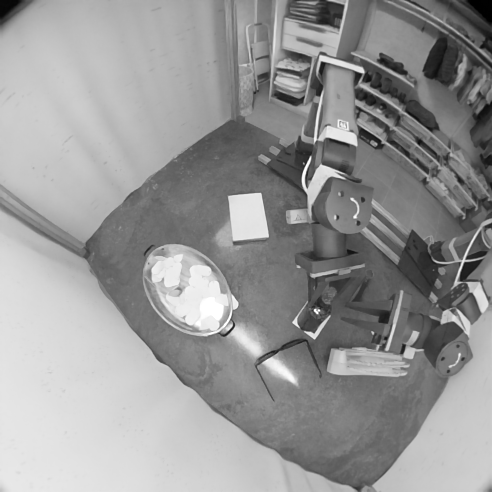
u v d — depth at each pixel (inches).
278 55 55.60
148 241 25.23
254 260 24.26
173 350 21.11
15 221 11.89
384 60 38.51
